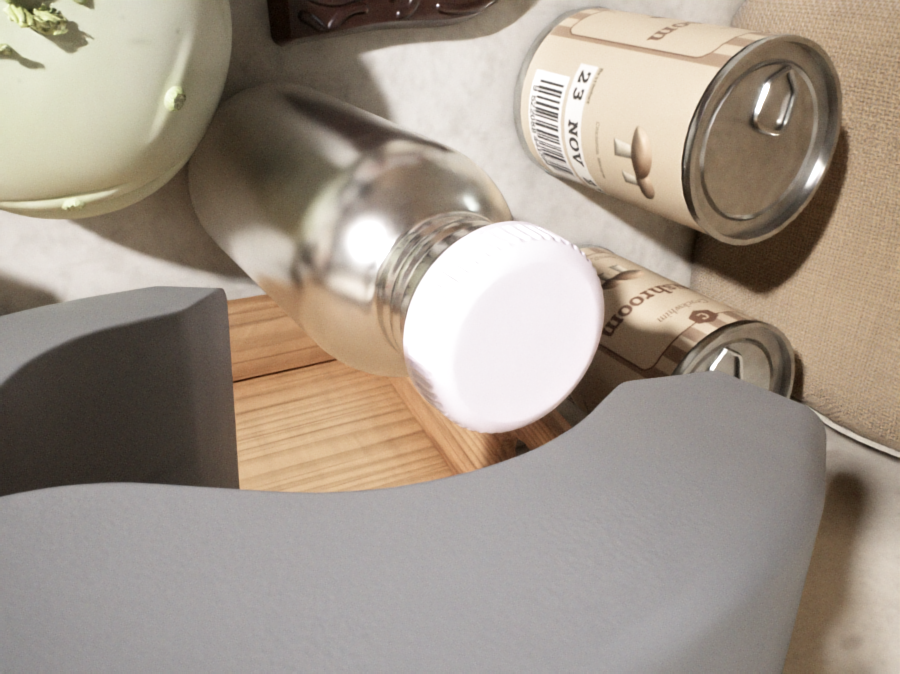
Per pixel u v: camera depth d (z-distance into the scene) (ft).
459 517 0.249
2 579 0.218
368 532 0.241
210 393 0.479
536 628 0.210
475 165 0.831
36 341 0.353
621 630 0.211
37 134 0.778
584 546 0.240
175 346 0.423
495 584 0.224
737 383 0.409
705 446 0.313
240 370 1.197
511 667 0.198
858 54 1.238
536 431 0.941
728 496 0.275
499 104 1.284
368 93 1.178
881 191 1.267
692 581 0.229
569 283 0.698
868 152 1.268
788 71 1.049
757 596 0.243
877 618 1.221
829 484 1.511
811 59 1.069
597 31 1.195
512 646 0.204
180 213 1.113
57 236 1.052
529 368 0.712
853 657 1.155
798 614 1.225
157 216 1.100
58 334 0.364
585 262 0.706
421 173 0.778
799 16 1.310
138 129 0.819
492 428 0.723
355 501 0.254
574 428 0.308
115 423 0.394
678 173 1.043
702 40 1.061
